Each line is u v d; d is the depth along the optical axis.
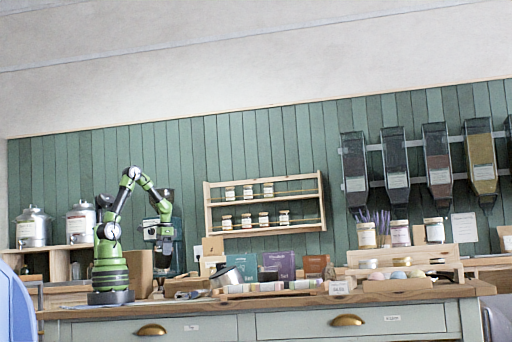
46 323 2.265
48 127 5.023
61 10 5.123
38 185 4.940
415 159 4.329
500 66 4.314
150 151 4.766
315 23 4.616
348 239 4.366
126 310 2.180
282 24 4.694
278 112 4.582
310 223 4.435
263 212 4.438
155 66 4.881
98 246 2.482
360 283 4.318
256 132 4.604
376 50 4.515
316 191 4.452
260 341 2.094
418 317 1.993
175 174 4.700
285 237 4.462
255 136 4.599
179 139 4.733
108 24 5.014
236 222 4.553
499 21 4.351
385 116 4.408
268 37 4.706
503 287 4.116
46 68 5.090
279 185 4.517
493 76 4.267
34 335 1.402
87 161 4.872
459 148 4.273
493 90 4.269
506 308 3.079
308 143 4.506
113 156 4.828
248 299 2.142
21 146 5.014
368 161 4.398
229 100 4.715
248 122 4.623
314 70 4.598
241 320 2.116
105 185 4.816
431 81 4.404
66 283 4.268
